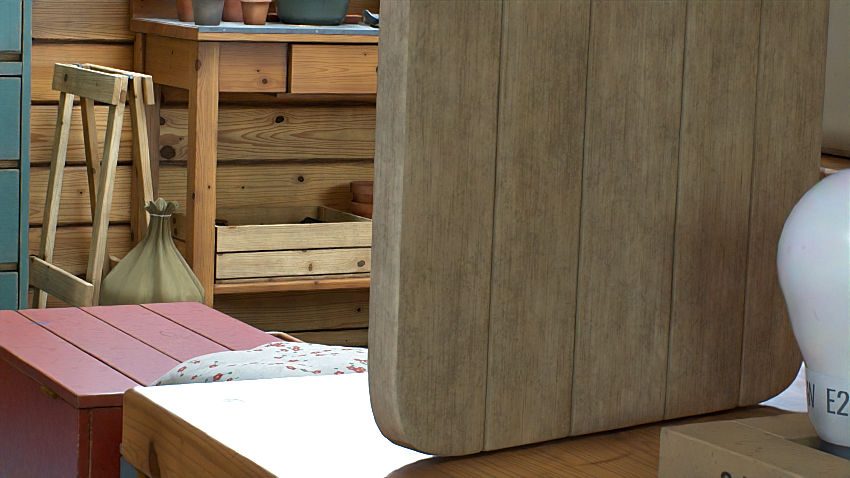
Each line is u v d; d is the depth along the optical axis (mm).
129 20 4850
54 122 4801
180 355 2918
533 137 732
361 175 5172
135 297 4216
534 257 740
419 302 707
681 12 774
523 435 747
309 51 4584
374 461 724
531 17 724
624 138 762
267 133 5044
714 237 802
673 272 789
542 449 751
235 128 5005
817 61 830
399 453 737
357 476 702
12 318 3151
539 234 740
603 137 755
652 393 790
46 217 4732
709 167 795
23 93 4346
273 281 4672
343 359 2484
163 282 4207
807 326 643
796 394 864
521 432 747
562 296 751
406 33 690
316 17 4743
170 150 4938
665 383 794
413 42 691
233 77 4532
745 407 835
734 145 803
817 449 674
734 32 795
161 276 4214
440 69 700
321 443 747
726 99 796
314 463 718
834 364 641
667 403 796
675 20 772
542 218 740
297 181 5096
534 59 728
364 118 5155
